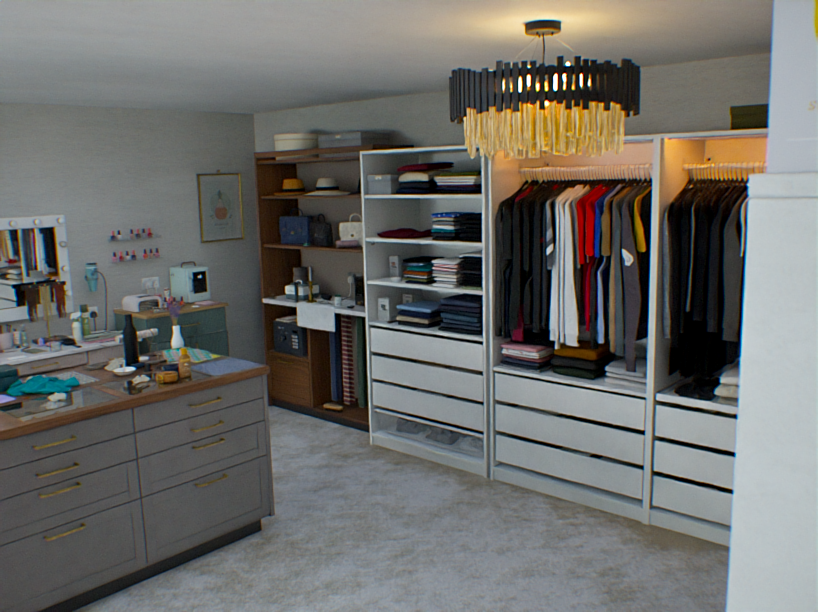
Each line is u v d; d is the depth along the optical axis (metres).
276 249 6.243
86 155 5.583
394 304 5.409
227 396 3.766
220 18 2.739
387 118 5.616
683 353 3.870
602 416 4.139
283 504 4.416
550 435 4.381
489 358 4.626
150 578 3.611
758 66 3.884
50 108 5.358
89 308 5.705
